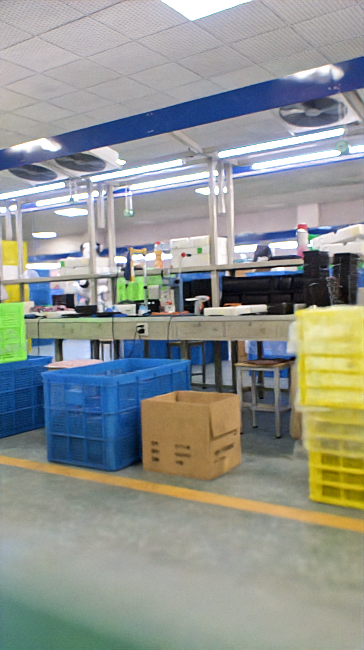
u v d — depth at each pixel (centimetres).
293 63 594.1
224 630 21.9
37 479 297.0
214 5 468.0
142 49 547.7
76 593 25.2
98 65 581.2
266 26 510.0
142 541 216.2
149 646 21.1
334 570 188.2
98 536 222.3
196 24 501.3
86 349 1089.7
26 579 26.6
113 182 528.9
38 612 23.7
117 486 281.1
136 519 238.0
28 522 239.1
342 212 1515.2
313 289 354.0
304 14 490.7
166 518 237.9
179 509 247.5
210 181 437.7
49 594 25.2
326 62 594.7
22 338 404.2
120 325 416.6
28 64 572.6
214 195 438.5
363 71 305.8
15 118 737.7
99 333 428.1
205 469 285.4
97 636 21.9
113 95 667.8
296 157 444.0
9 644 21.6
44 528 232.1
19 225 594.6
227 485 276.6
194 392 324.4
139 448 322.2
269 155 452.3
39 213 1526.3
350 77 309.7
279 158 448.0
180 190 1273.0
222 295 444.9
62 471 309.2
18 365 402.7
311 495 252.3
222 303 444.9
